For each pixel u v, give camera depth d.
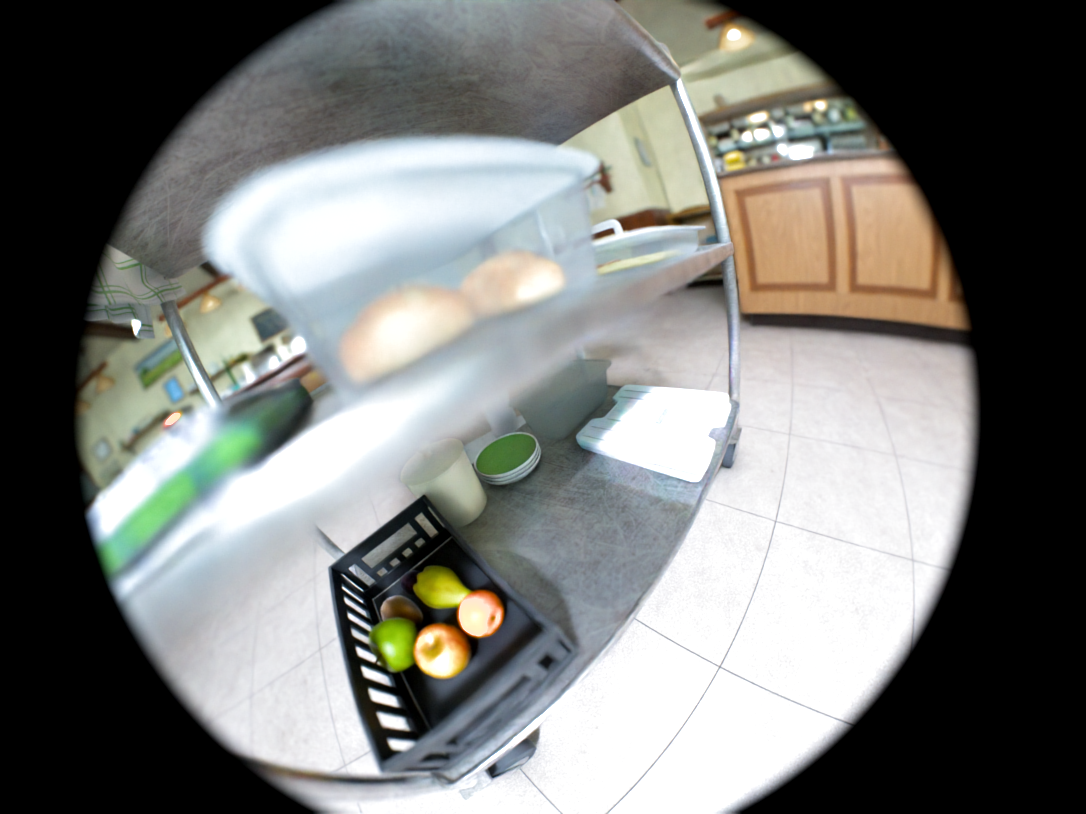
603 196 2.424
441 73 0.153
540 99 0.247
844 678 0.123
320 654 0.428
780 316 1.089
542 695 0.192
